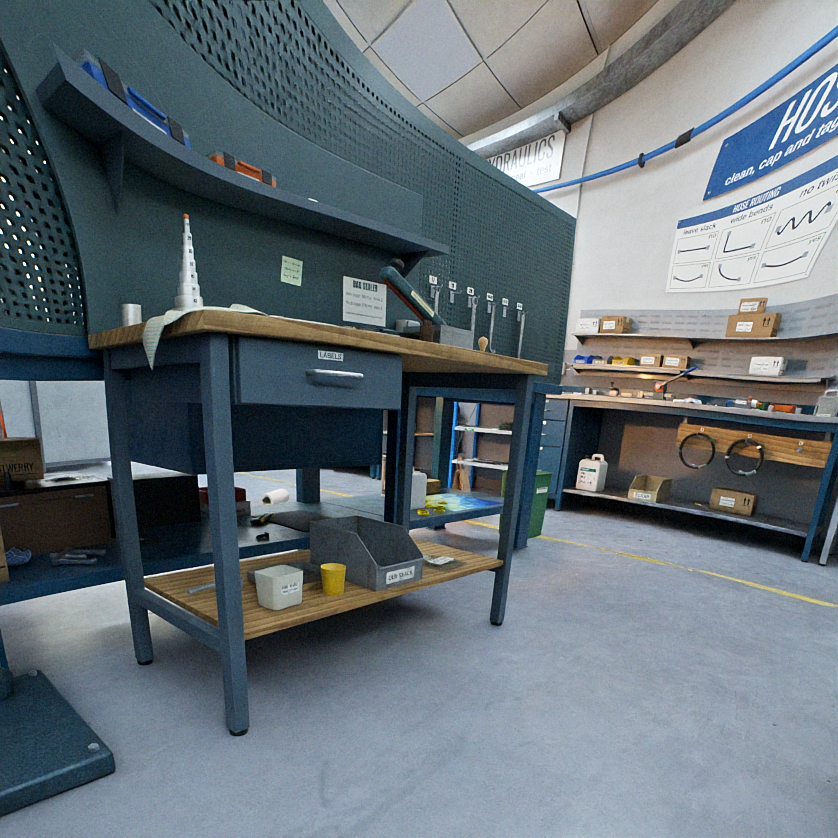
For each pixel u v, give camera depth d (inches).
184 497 86.27
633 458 180.78
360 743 51.84
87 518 71.66
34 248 47.97
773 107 139.80
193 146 52.72
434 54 157.13
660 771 50.03
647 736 55.50
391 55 158.33
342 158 66.39
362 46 157.39
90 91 43.05
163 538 77.93
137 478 81.19
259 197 53.72
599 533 149.74
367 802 44.29
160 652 67.82
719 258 147.84
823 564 132.65
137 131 44.90
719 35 145.38
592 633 80.95
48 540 68.78
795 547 152.01
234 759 48.67
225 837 39.99
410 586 64.72
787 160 138.09
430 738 53.19
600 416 182.35
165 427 71.14
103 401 223.26
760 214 141.30
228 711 51.38
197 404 66.86
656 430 173.47
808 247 136.96
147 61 49.89
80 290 50.95
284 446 77.60
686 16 142.71
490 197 87.21
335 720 55.35
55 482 70.25
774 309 142.19
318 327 44.02
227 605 46.87
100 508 72.53
